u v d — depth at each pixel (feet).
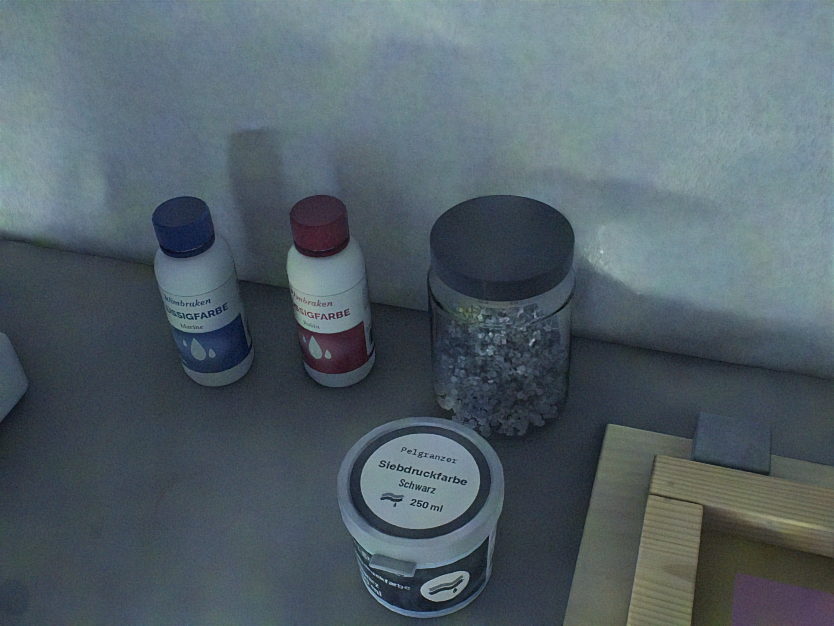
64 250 2.479
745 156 1.770
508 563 1.700
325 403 2.018
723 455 1.682
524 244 1.699
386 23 1.817
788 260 1.887
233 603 1.670
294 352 2.141
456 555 1.484
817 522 1.554
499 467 1.564
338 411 1.999
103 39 2.050
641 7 1.647
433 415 1.976
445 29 1.788
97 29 2.037
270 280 2.384
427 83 1.875
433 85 1.874
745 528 1.602
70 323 2.259
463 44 1.796
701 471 1.644
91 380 2.110
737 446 1.696
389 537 1.473
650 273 2.011
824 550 1.577
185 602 1.677
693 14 1.627
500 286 1.632
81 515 1.832
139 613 1.666
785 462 1.761
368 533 1.481
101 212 2.411
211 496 1.849
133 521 1.815
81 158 2.306
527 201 1.797
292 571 1.712
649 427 1.919
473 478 1.553
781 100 1.679
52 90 2.191
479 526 1.480
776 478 1.625
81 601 1.690
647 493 1.726
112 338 2.210
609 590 1.583
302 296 1.876
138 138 2.206
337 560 1.724
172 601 1.680
